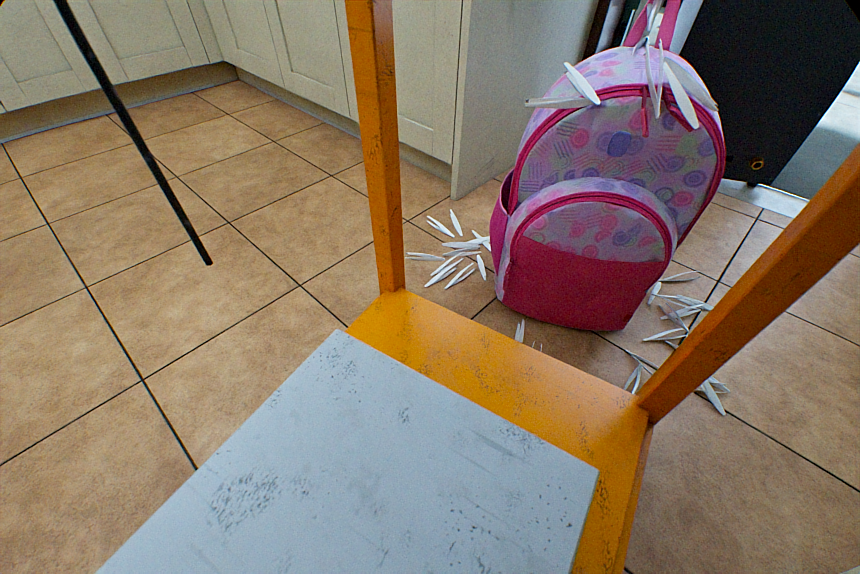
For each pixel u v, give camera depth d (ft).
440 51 2.707
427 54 2.829
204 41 4.926
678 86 1.461
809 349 2.366
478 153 3.311
